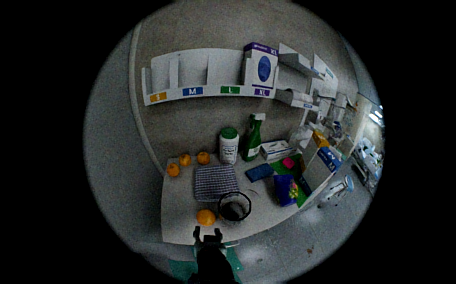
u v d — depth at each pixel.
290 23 0.184
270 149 0.564
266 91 0.360
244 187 0.412
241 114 0.487
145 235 0.138
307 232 0.595
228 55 0.302
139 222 0.159
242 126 0.531
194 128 0.459
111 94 0.113
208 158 0.487
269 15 0.162
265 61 0.285
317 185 0.296
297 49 0.309
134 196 0.215
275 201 0.350
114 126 0.163
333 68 0.395
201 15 0.137
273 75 0.329
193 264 0.150
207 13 0.135
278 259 0.381
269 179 0.449
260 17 0.177
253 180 0.418
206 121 0.457
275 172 0.486
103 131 0.102
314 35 0.210
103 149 0.100
